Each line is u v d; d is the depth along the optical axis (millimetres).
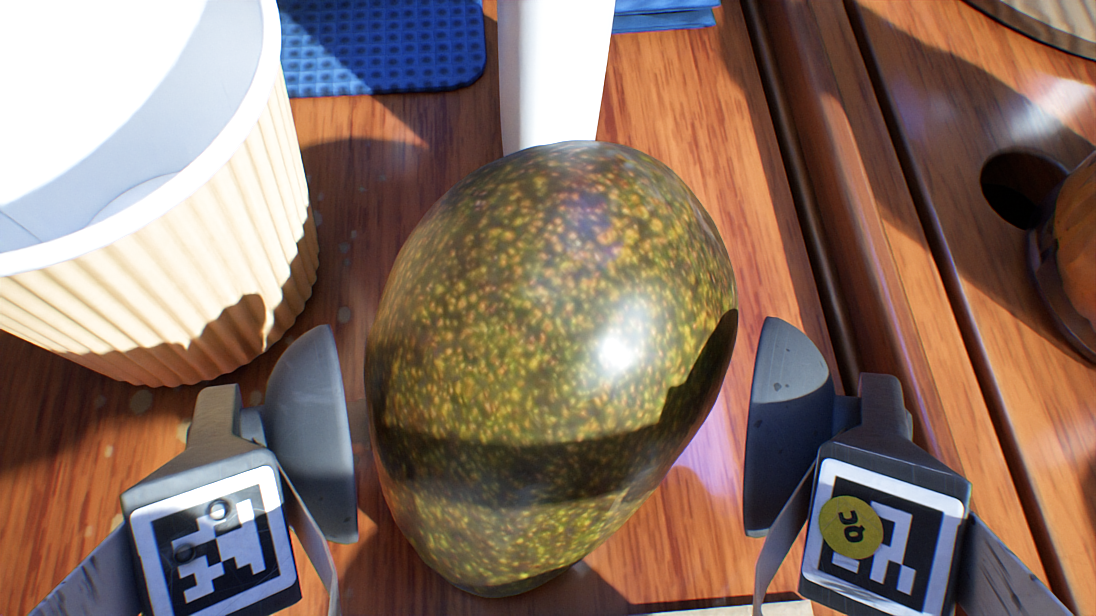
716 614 168
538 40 159
